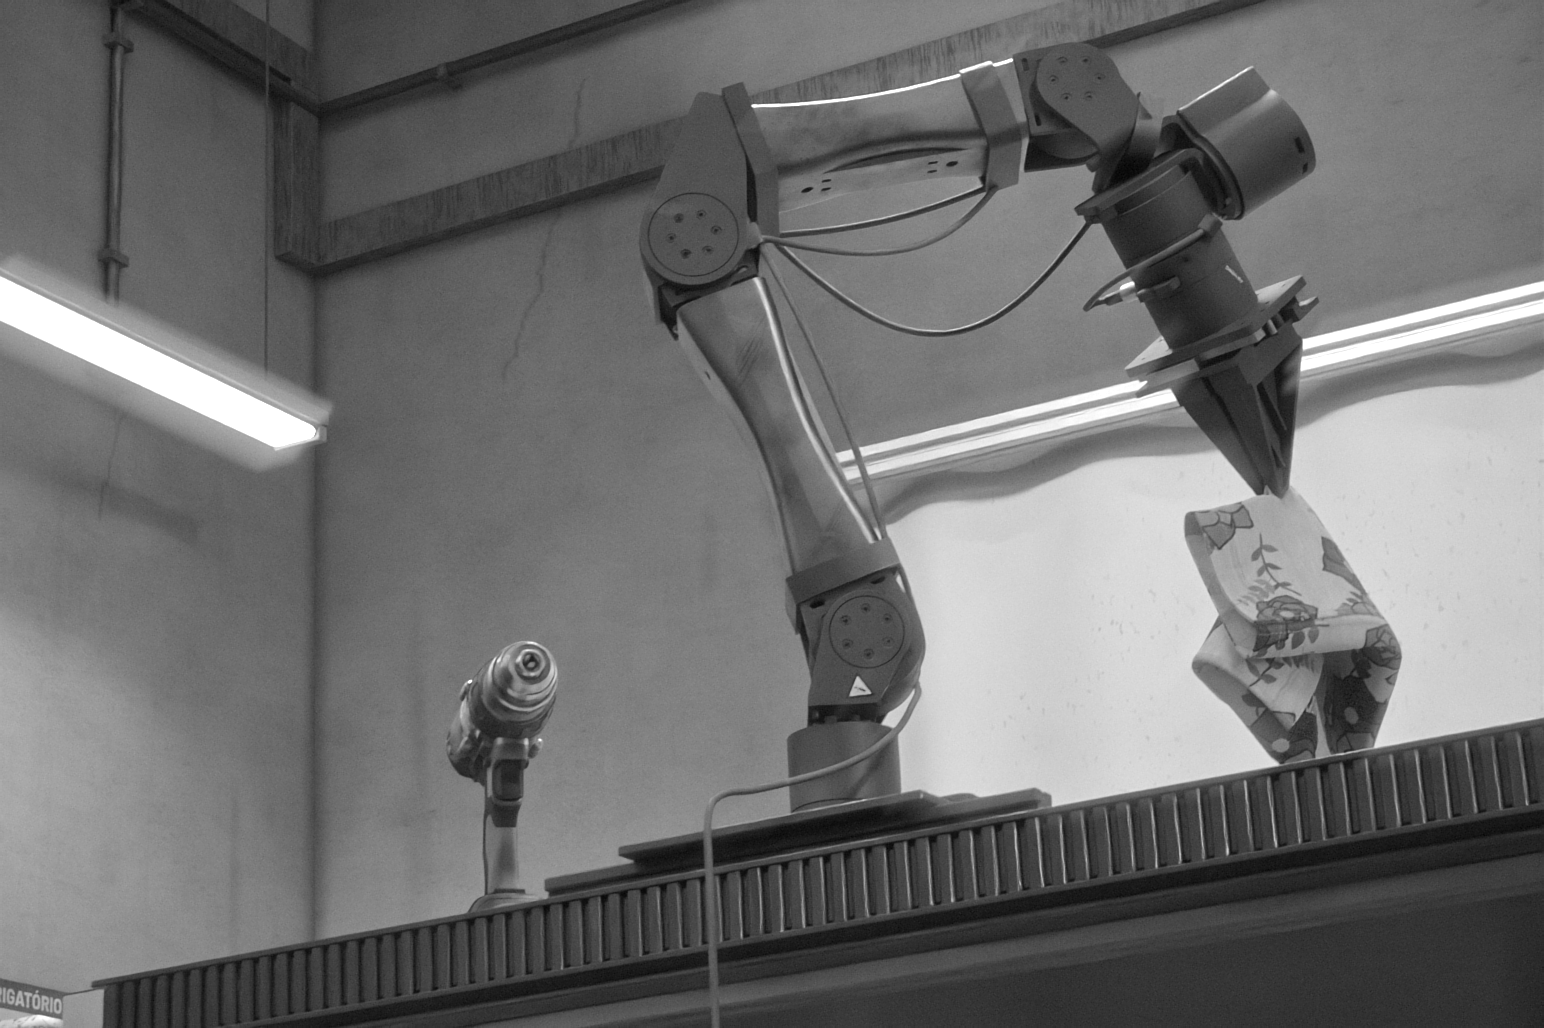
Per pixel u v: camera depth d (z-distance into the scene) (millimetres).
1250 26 6164
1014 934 1644
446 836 6564
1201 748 2744
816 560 1816
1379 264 5892
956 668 2873
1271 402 1941
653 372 6632
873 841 1644
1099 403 2830
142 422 6500
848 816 1696
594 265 6785
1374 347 2705
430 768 6631
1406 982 1936
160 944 6210
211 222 6857
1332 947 1821
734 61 6753
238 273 6907
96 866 6091
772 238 1882
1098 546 2829
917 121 1912
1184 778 2741
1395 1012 2032
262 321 6949
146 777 6278
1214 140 1909
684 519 6492
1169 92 6212
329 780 6751
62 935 5965
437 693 6676
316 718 6814
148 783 6279
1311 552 1902
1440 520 2679
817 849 1660
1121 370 6094
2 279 5347
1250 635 1862
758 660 6313
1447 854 1541
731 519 6436
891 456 2923
